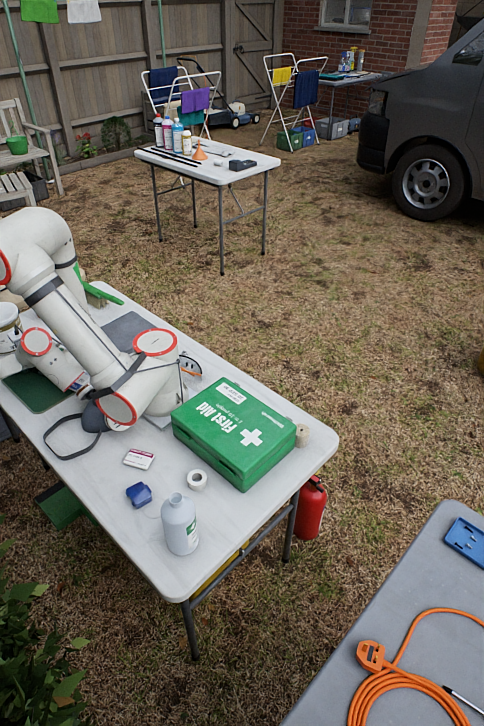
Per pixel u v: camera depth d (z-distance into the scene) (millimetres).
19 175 3805
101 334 1041
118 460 1157
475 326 2861
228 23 6382
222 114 6509
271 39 7128
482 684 775
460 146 3523
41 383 1374
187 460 1158
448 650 819
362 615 870
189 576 930
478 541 981
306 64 7245
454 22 8964
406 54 6140
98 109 5728
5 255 894
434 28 5935
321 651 1462
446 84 3382
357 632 846
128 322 1598
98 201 4493
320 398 2365
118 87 5776
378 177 5048
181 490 1089
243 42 6769
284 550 1634
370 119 4002
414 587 909
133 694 1370
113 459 1160
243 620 1539
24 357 1214
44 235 976
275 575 1657
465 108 3365
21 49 4786
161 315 2952
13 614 958
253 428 1123
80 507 1816
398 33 6079
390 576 928
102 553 1723
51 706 825
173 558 959
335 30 6617
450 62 3303
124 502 1064
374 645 807
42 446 1191
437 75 3400
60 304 979
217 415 1156
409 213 4134
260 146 6004
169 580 923
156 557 961
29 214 967
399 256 3587
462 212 4275
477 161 3490
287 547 1610
